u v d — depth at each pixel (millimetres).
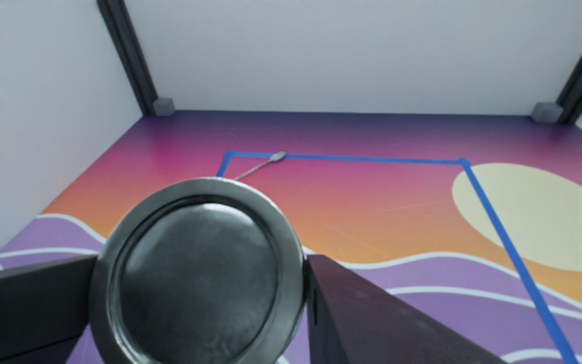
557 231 450
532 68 653
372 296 55
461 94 708
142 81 741
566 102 659
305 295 105
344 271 77
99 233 486
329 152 636
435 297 378
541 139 640
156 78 774
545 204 493
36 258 453
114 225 499
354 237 458
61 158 567
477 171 567
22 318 73
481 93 701
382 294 56
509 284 388
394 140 661
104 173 613
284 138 688
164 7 662
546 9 582
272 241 101
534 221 467
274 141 680
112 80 691
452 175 561
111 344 90
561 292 376
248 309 94
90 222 507
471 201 506
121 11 664
